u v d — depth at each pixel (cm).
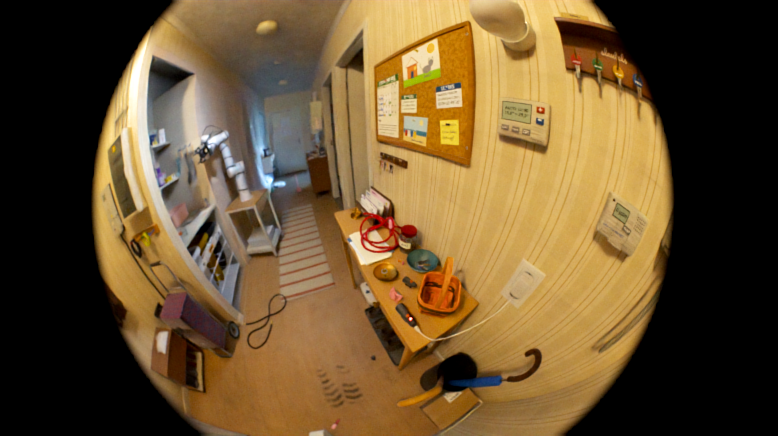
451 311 38.3
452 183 52.0
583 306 13.8
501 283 39.5
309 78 294.6
